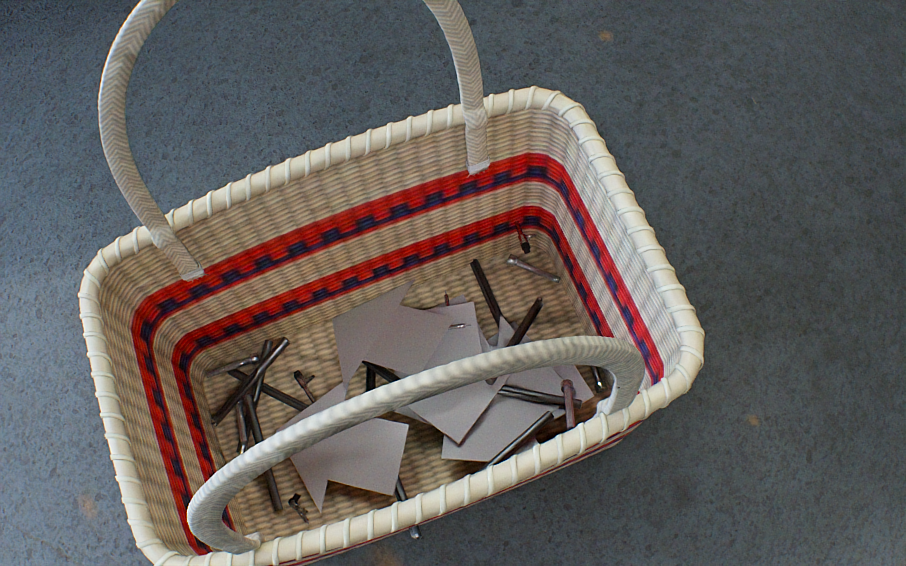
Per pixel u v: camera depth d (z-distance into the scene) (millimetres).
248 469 289
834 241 822
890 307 786
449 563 715
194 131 923
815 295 798
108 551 728
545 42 946
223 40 979
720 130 885
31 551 727
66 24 1022
